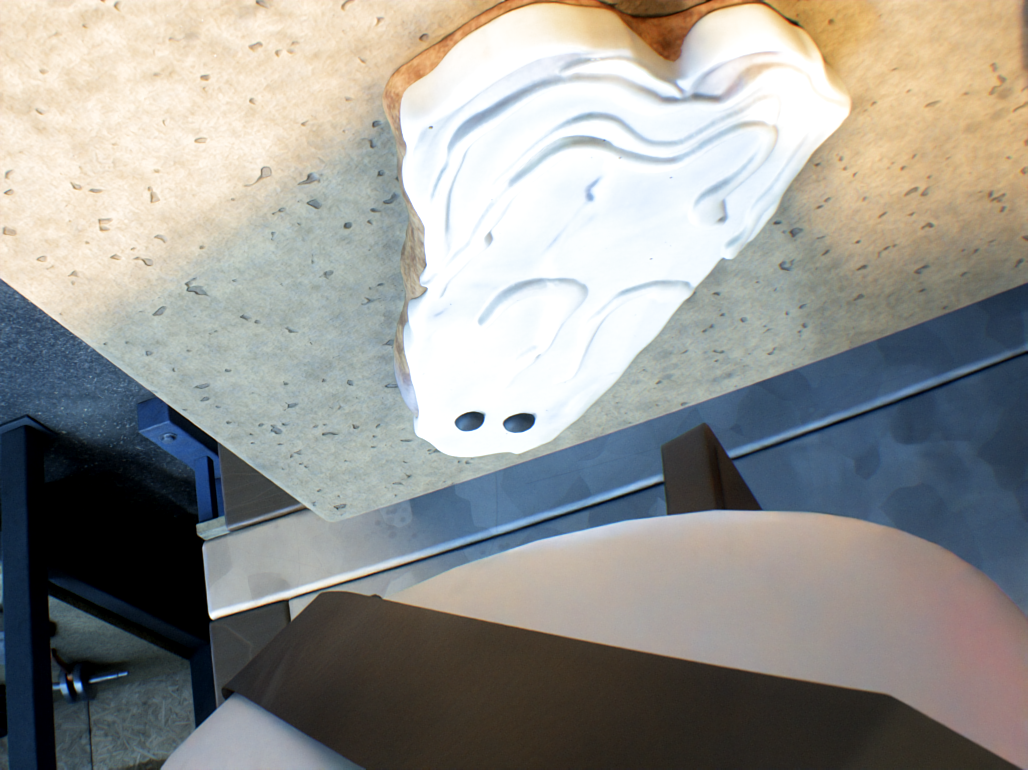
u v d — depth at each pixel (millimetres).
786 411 381
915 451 356
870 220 213
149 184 187
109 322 215
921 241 220
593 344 215
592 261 194
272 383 236
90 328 215
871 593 66
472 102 164
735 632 64
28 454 2025
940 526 343
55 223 191
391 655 70
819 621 64
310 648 81
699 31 161
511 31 157
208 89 172
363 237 203
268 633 431
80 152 179
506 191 177
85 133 176
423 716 60
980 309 364
